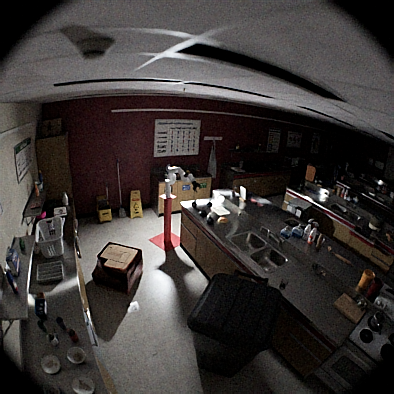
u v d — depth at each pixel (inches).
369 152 376.65
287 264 98.44
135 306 111.17
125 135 183.08
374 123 61.71
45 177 130.04
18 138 78.75
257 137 257.15
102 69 37.57
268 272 93.16
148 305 113.31
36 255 84.42
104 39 17.58
